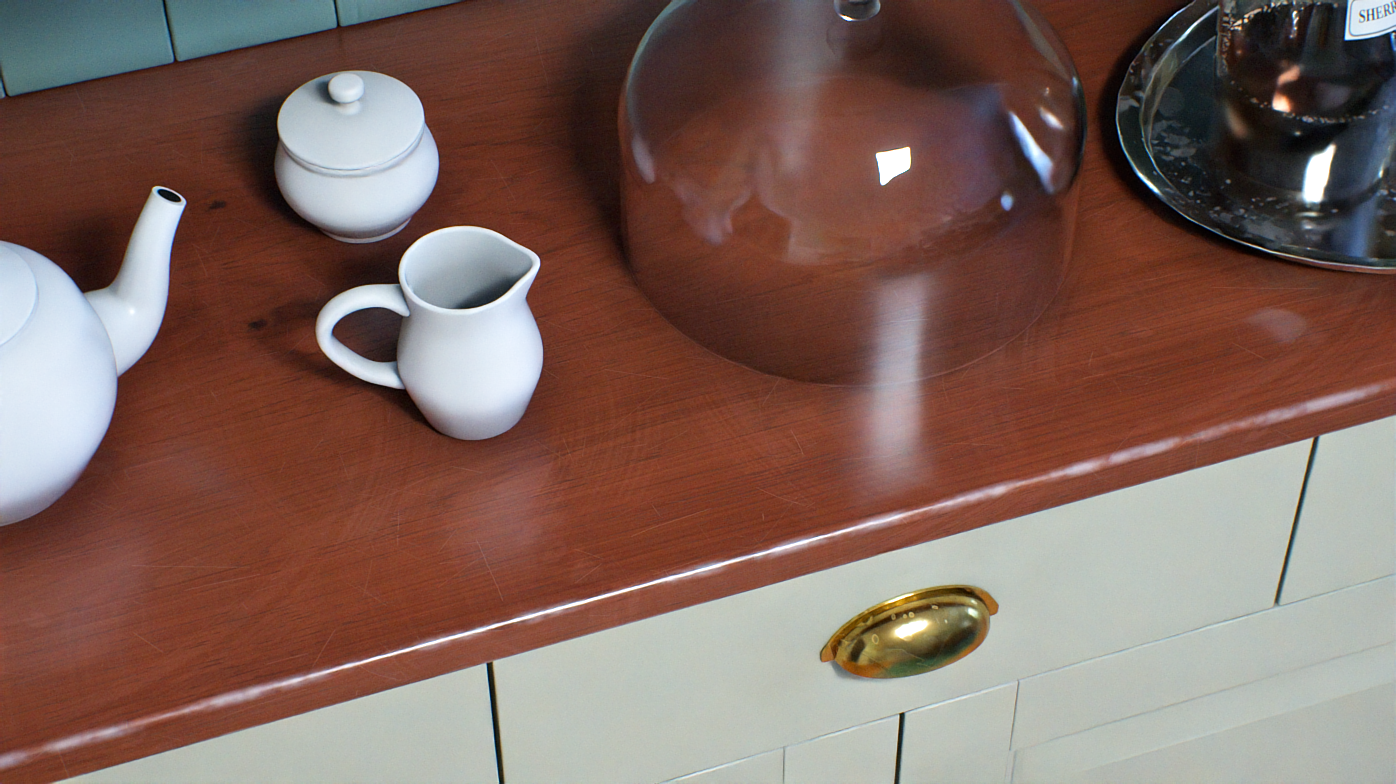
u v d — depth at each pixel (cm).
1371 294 149.8
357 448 142.5
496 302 135.6
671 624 143.4
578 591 136.2
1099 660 159.9
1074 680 160.5
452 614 135.3
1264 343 147.4
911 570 147.2
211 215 154.2
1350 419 146.3
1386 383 145.6
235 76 162.0
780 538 138.4
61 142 158.2
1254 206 154.0
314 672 133.0
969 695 158.0
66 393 133.4
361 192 148.2
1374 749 178.6
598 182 156.0
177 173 156.5
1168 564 155.0
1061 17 165.5
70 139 158.4
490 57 163.2
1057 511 147.7
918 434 143.1
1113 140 158.2
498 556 137.7
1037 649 156.8
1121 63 162.6
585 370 146.2
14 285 133.1
